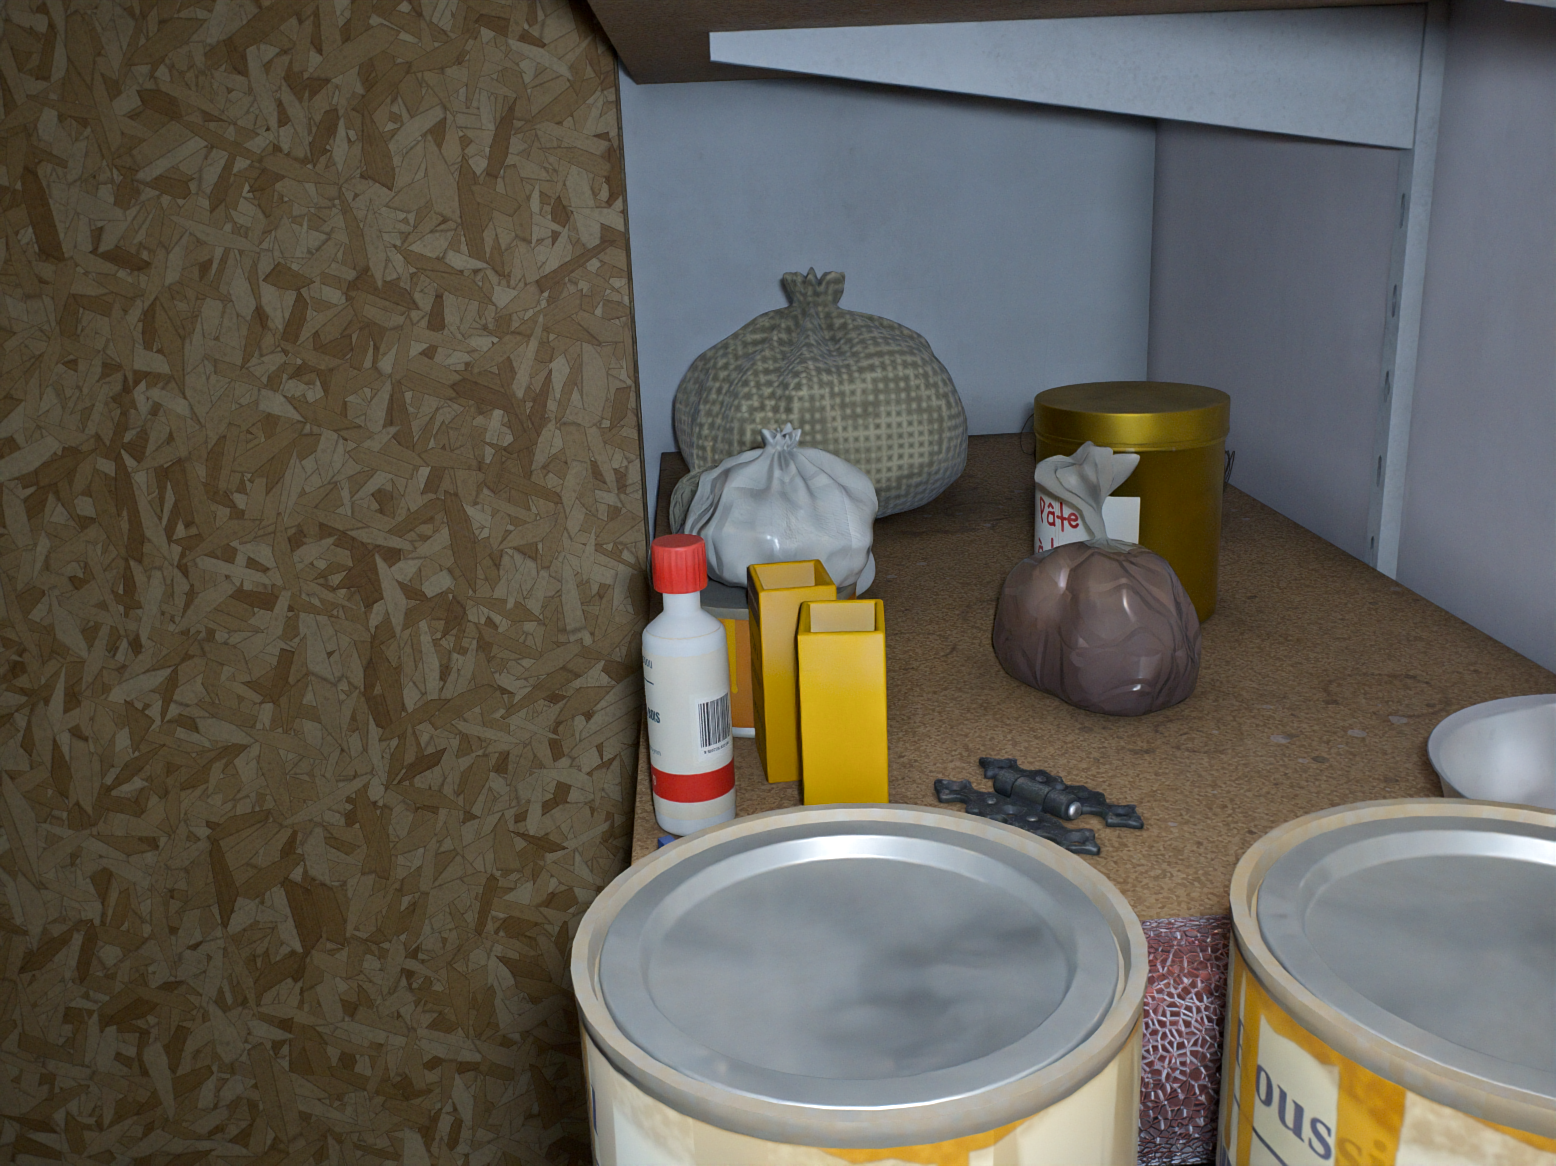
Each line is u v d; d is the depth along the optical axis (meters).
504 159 1.029
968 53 0.721
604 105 1.027
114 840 1.096
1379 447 0.808
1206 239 1.089
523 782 1.108
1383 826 0.275
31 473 1.046
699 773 0.518
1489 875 0.264
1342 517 0.886
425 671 1.088
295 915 1.115
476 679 1.092
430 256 1.037
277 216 1.026
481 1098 1.150
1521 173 0.675
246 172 1.020
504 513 1.072
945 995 0.235
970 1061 0.210
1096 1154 0.216
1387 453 0.799
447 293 1.042
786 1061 0.219
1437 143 0.748
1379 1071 0.208
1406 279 0.770
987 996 0.234
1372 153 0.819
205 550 1.063
